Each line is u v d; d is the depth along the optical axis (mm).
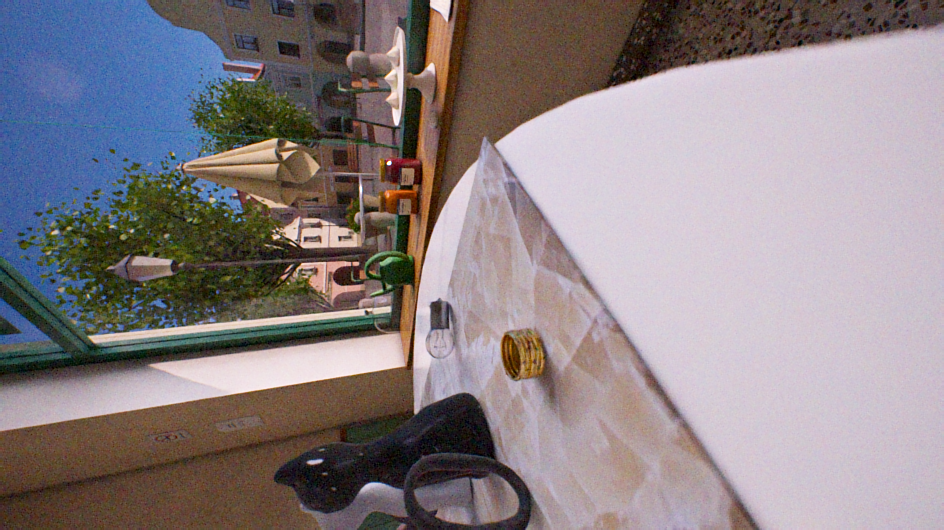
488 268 183
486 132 945
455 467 156
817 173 53
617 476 97
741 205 64
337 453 174
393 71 922
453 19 715
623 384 93
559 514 128
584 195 108
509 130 961
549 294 126
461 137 934
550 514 134
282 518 1759
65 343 1363
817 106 53
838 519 53
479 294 199
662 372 83
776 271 59
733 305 67
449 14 724
